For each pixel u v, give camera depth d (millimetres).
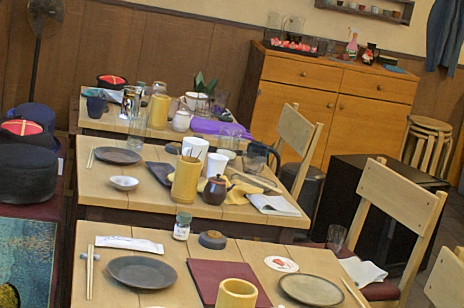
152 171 2328
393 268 3737
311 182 3926
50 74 5000
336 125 5024
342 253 2733
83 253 1671
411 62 5477
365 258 3699
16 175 2507
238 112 5290
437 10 5389
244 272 1749
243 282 1433
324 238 3916
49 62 4975
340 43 5315
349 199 3776
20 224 2406
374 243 3653
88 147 2487
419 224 2474
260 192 2291
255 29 5166
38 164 2551
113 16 4965
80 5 4902
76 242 1748
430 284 1983
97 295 1521
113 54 5041
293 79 4868
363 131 5076
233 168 2597
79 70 5030
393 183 2624
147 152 2571
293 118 3327
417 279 3819
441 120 5669
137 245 1765
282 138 3487
